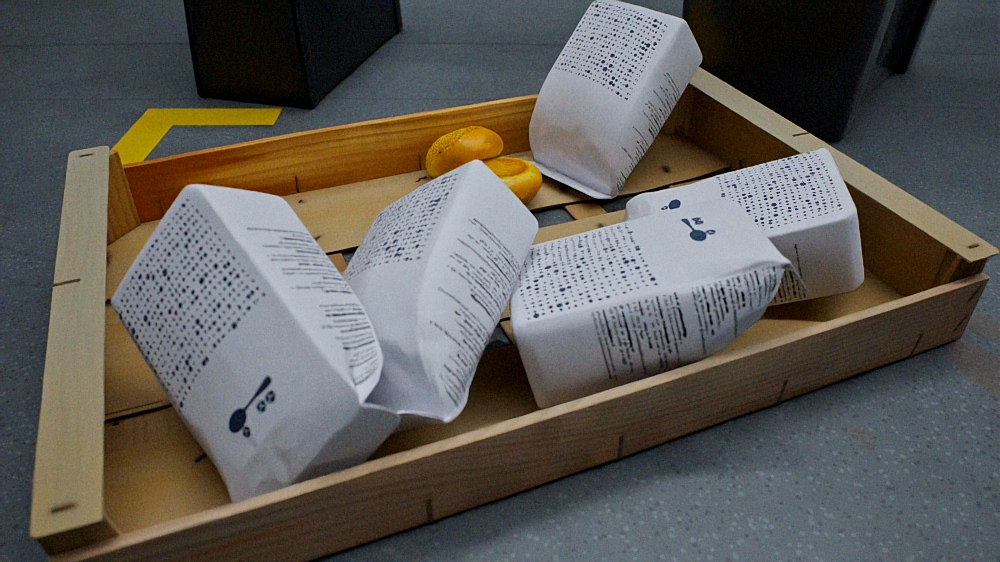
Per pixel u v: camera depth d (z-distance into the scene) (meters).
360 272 0.462
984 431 0.485
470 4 1.218
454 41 1.073
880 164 0.787
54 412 0.380
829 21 0.756
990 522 0.427
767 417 0.494
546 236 0.655
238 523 0.364
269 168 0.685
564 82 0.704
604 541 0.418
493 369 0.520
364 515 0.397
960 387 0.518
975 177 0.768
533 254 0.508
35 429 0.476
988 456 0.468
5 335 0.550
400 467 0.387
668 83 0.679
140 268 0.422
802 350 0.476
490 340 0.553
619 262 0.460
